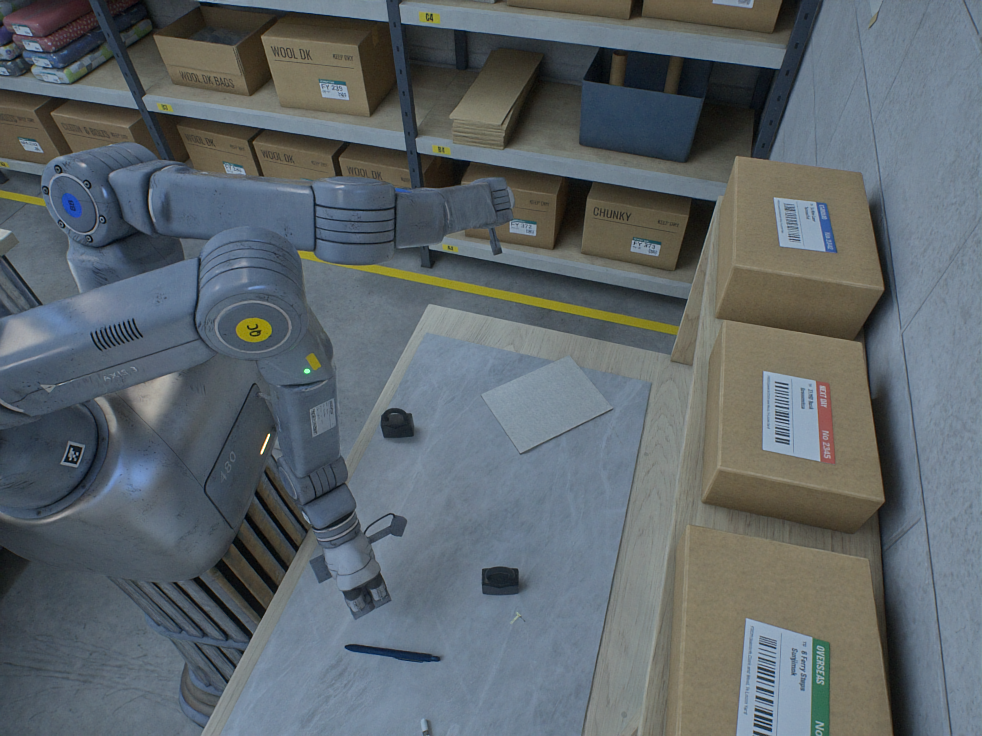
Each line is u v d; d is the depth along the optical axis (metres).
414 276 2.757
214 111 2.495
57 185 0.752
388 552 1.010
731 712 0.478
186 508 0.802
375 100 2.436
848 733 0.468
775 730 0.469
